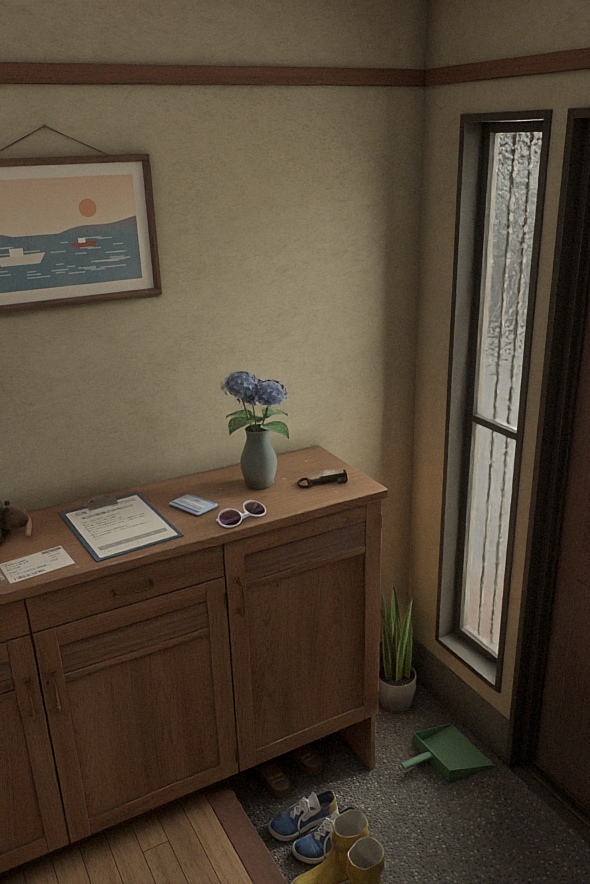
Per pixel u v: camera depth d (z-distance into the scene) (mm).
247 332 2281
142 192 2000
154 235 2041
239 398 2168
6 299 1923
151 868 2078
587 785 2395
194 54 1960
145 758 2114
